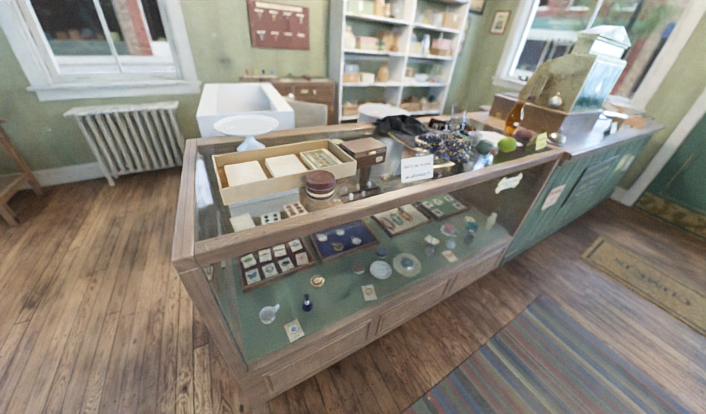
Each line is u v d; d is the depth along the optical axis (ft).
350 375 3.424
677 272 5.714
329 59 8.577
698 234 7.050
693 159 6.897
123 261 4.631
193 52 6.665
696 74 6.458
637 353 3.958
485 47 11.805
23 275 4.106
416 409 3.136
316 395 3.185
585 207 6.757
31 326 3.431
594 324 4.386
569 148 3.698
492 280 5.098
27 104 5.454
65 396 2.822
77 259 4.540
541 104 4.253
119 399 2.890
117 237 5.123
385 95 10.517
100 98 6.134
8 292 3.807
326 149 2.744
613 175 6.670
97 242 4.947
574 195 5.158
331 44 8.203
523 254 5.846
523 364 3.708
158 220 5.697
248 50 7.311
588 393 3.405
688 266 5.930
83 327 3.537
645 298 4.967
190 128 7.592
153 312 3.875
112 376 3.080
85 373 3.059
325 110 5.206
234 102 6.525
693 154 6.858
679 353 3.982
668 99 7.056
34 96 5.455
